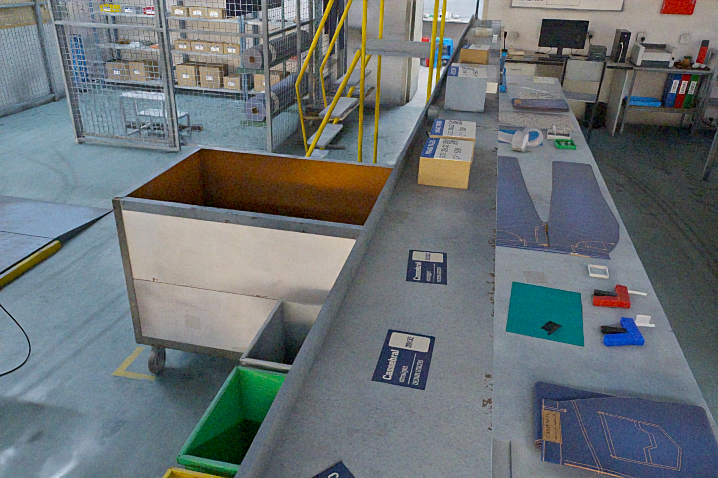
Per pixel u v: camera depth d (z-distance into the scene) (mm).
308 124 6520
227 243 2266
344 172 2810
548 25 6433
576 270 1982
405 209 1271
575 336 1635
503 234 2209
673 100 6394
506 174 2820
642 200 4745
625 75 6178
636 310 1768
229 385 1714
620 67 6076
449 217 1239
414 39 7321
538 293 1837
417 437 673
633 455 1212
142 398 2505
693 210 4585
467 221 1223
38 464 2181
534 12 6680
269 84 5015
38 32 6721
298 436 669
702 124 6598
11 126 6063
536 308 1758
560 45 6492
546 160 3048
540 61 6236
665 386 1458
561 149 3231
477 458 648
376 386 749
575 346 1594
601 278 1938
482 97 2059
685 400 1415
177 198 2770
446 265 1045
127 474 2148
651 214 4489
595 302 1776
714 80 6302
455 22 9893
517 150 3167
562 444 1230
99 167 5056
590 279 1930
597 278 1937
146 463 2195
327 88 7589
